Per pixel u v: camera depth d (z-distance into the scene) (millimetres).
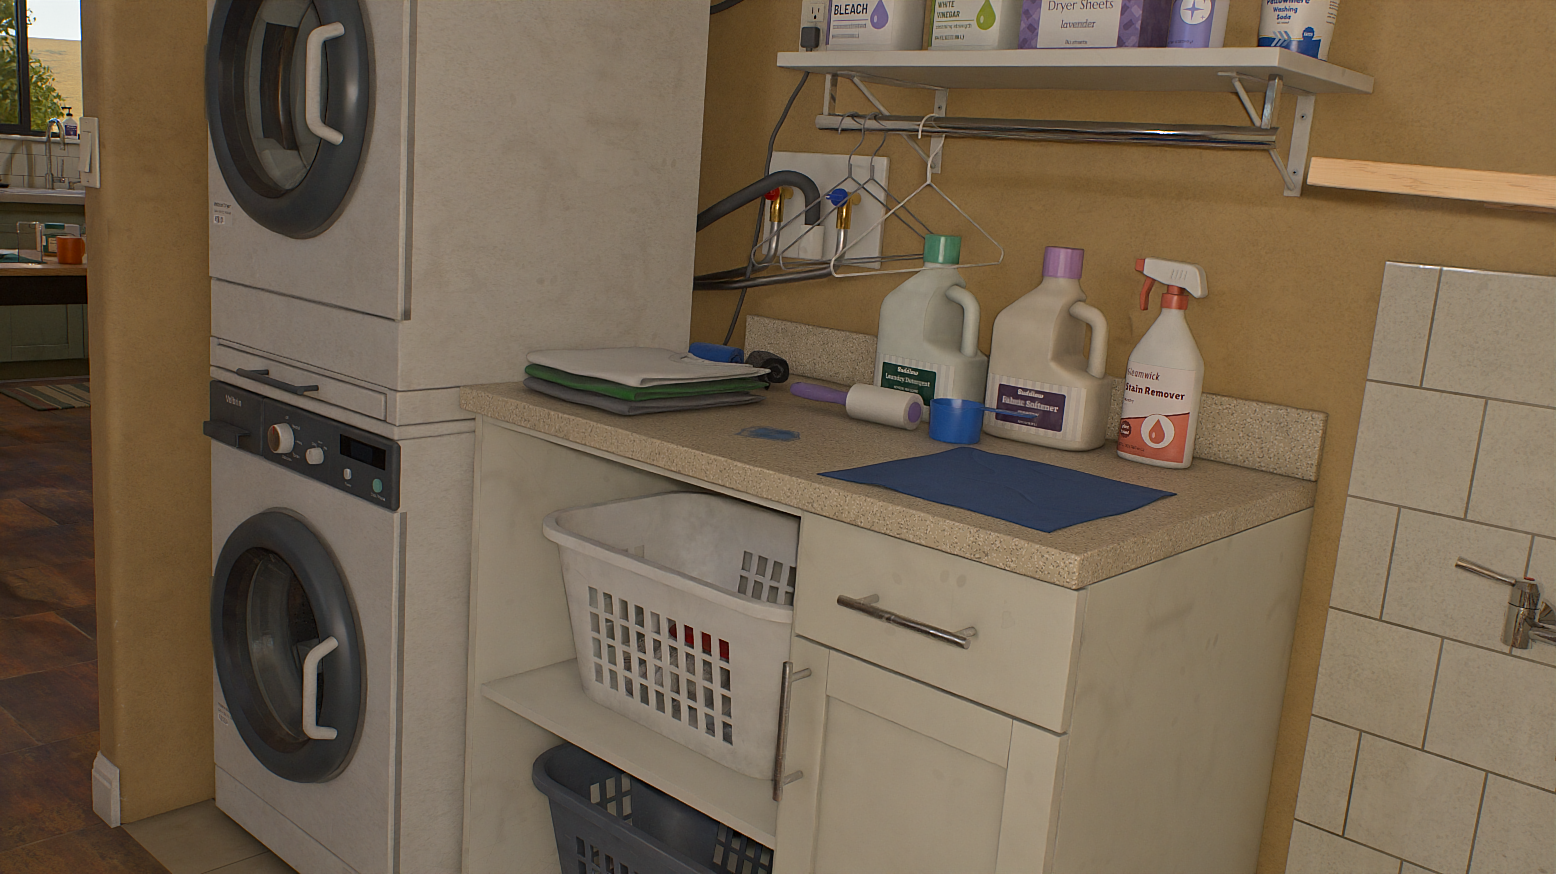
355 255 1930
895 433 1813
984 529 1330
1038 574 1289
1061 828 1339
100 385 2256
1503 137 1529
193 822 2419
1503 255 1541
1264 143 1492
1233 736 1655
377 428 1931
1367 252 1643
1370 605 1674
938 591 1387
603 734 1890
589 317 2125
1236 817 1719
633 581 1857
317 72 1798
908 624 1363
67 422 5593
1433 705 1634
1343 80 1544
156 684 2390
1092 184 1889
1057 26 1653
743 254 2368
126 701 2355
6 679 2976
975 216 2028
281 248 2078
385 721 1999
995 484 1536
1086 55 1550
